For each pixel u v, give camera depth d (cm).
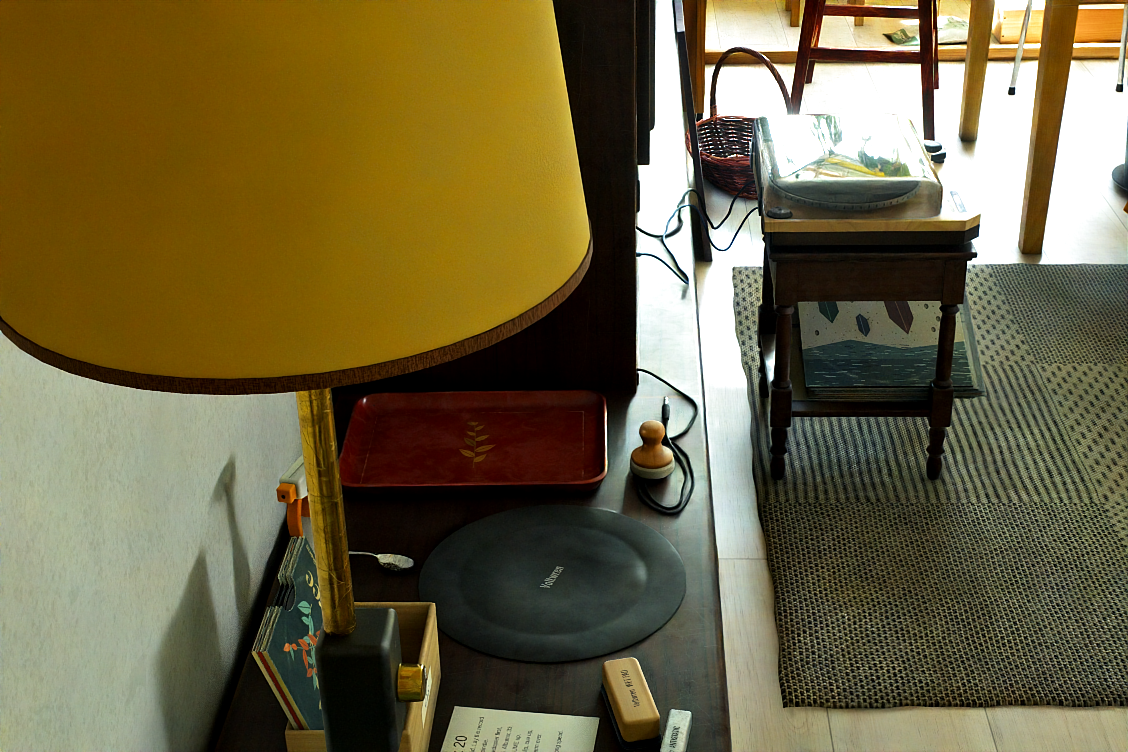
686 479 195.4
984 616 264.2
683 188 284.2
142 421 137.3
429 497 194.1
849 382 297.9
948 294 283.1
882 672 251.9
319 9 67.8
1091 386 333.9
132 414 134.6
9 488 108.4
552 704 158.8
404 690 100.4
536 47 77.1
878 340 304.6
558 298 80.6
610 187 202.3
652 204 277.8
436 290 74.2
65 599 118.9
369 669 98.2
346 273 71.9
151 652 139.6
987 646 257.0
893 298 284.3
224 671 164.0
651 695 154.9
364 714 100.0
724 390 337.9
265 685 162.7
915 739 238.6
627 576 177.6
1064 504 293.8
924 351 302.2
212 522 159.6
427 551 183.6
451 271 74.4
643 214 273.8
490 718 157.1
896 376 298.3
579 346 213.2
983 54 458.8
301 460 163.3
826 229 277.2
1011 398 330.2
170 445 145.5
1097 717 241.9
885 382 297.5
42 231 73.7
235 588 168.5
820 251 280.3
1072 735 238.4
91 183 71.0
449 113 72.3
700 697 159.2
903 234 277.0
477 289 75.6
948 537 285.2
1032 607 266.0
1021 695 246.0
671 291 245.4
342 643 98.2
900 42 564.2
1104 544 281.9
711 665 163.6
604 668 158.5
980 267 389.3
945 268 280.8
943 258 279.6
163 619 143.2
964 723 241.5
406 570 180.3
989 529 287.1
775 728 241.6
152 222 70.7
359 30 68.7
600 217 204.3
